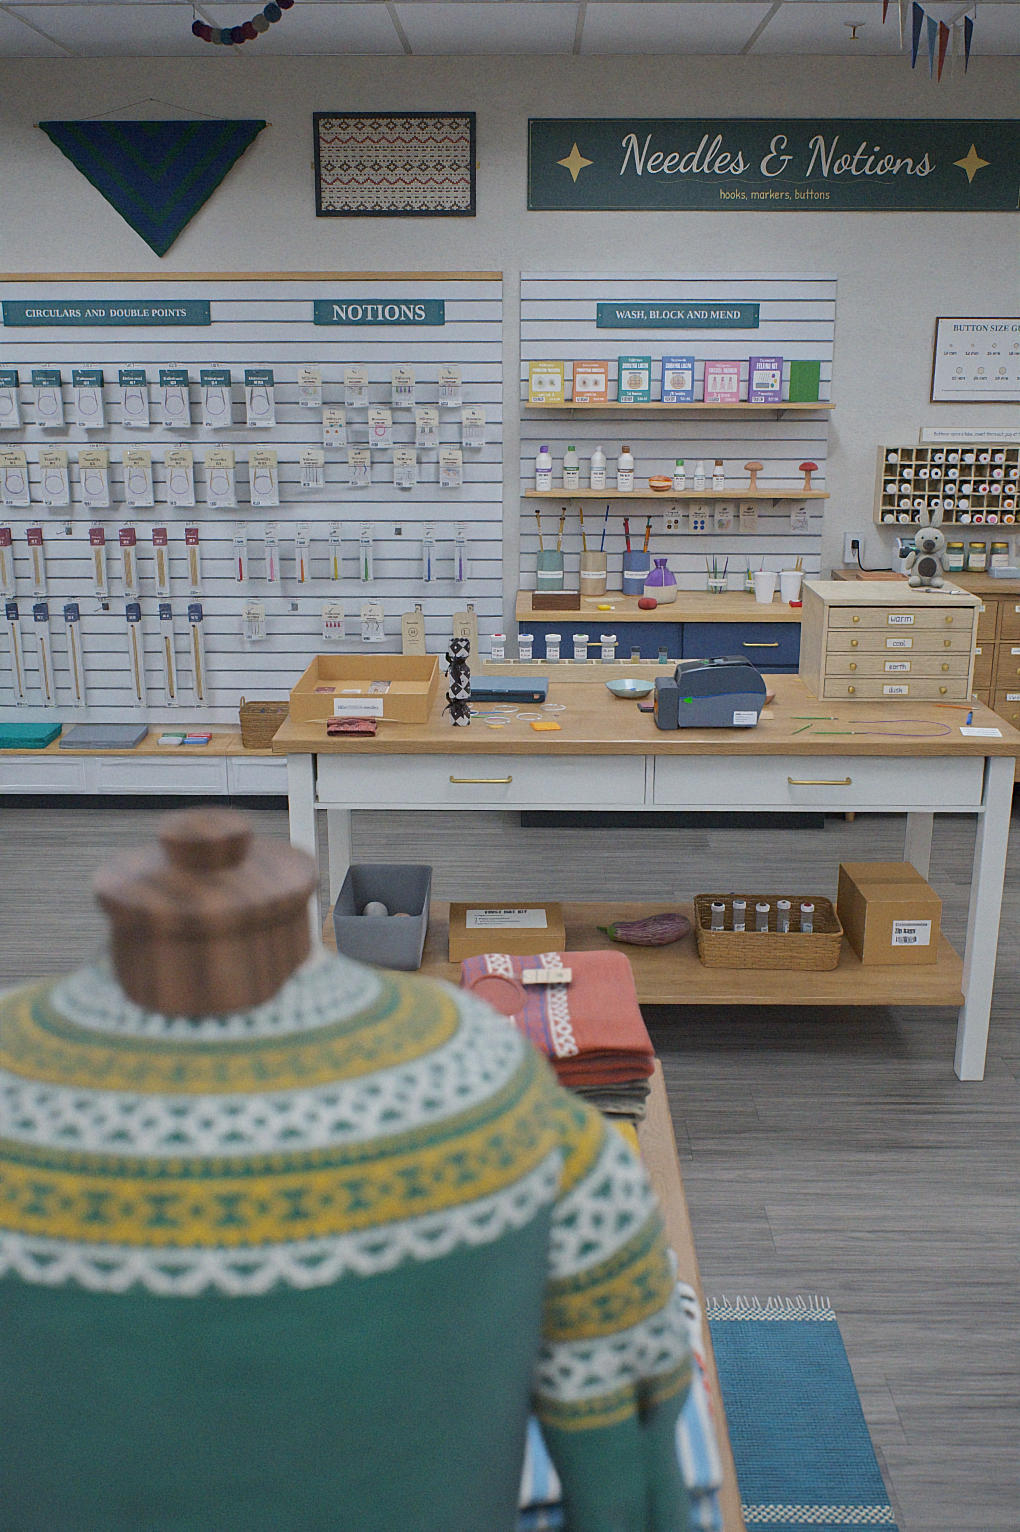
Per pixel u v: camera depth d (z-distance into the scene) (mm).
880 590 3834
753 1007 4075
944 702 3772
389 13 4621
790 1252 2960
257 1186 648
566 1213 734
